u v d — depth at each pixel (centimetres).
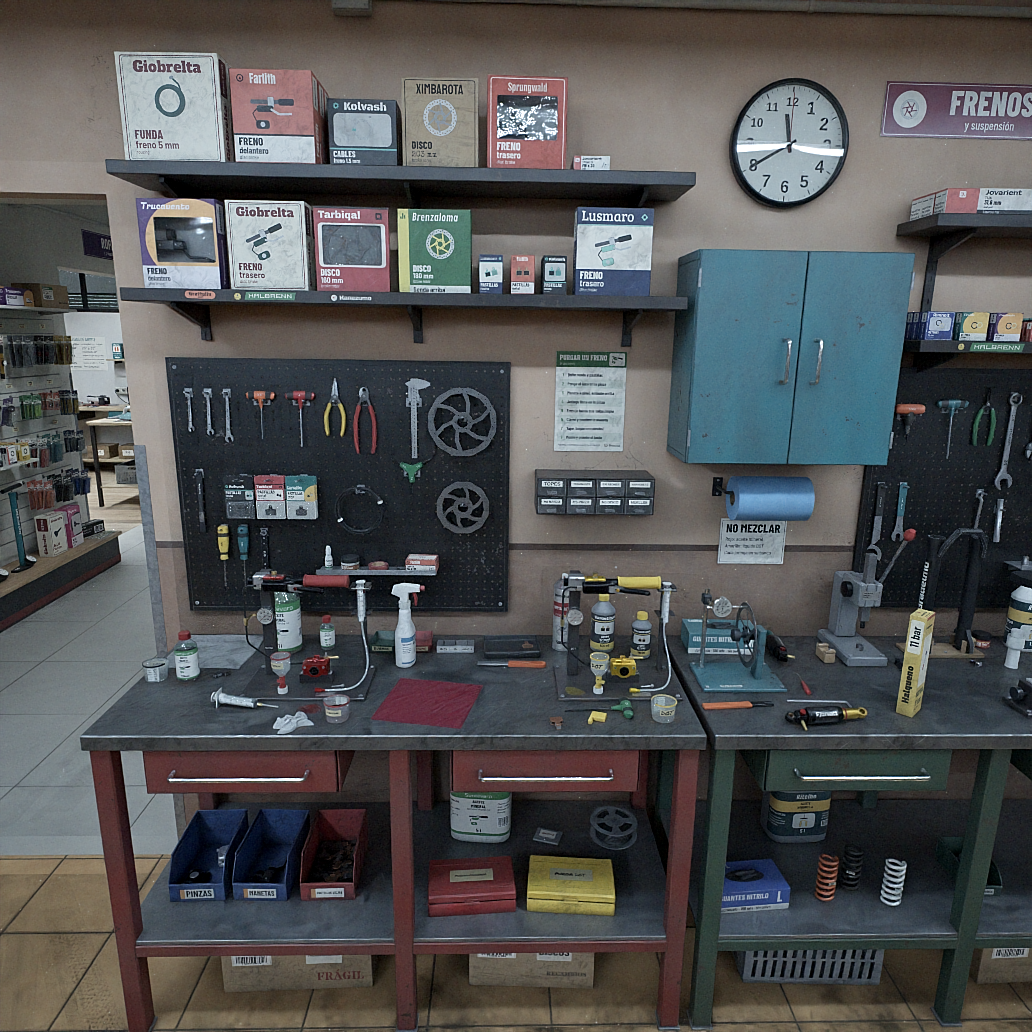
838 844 231.8
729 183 208.4
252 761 178.5
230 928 195.6
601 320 216.4
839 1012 207.9
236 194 205.6
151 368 216.2
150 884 251.9
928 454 226.7
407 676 207.8
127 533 685.4
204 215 187.7
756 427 199.8
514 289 195.2
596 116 203.3
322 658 202.6
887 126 205.6
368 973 212.5
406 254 193.7
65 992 210.5
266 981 211.0
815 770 183.3
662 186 187.3
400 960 194.0
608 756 180.8
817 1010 208.4
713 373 196.1
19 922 235.0
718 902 192.4
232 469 222.0
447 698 195.3
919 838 235.1
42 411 544.4
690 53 200.2
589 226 191.3
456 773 180.8
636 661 219.6
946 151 207.9
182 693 196.1
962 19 200.1
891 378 197.7
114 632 461.0
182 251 195.2
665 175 184.9
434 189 195.6
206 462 221.2
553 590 236.1
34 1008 205.4
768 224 211.3
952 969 200.0
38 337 522.0
